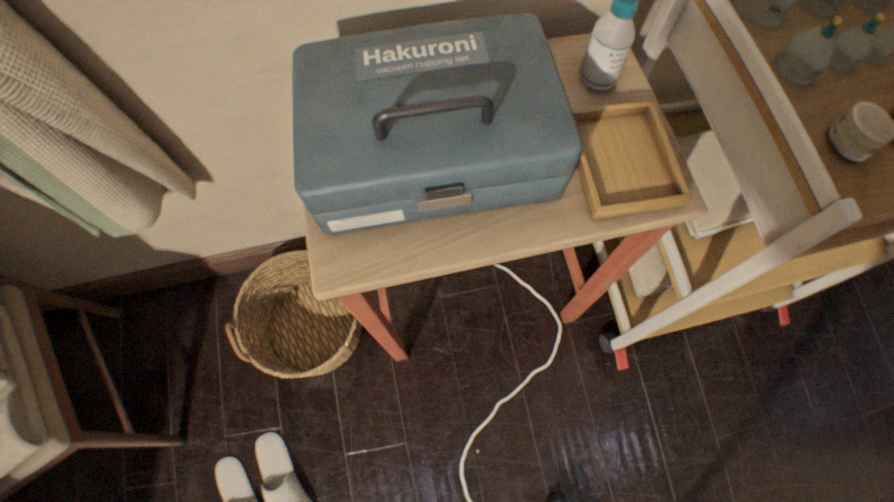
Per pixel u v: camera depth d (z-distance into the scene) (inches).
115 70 22.23
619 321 41.04
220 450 43.16
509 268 49.44
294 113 19.17
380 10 23.26
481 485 42.12
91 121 21.39
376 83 19.59
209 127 28.48
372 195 18.76
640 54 27.92
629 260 29.49
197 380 45.54
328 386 45.40
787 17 20.61
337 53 20.24
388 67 19.87
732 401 44.24
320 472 42.57
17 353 28.10
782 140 18.14
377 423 44.17
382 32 20.64
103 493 41.37
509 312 47.82
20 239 34.30
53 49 18.80
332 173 18.08
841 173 17.47
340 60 20.09
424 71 19.78
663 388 44.90
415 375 45.74
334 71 19.88
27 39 17.18
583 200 22.34
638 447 43.01
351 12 22.97
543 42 20.34
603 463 42.59
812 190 17.06
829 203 16.31
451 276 49.20
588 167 21.98
